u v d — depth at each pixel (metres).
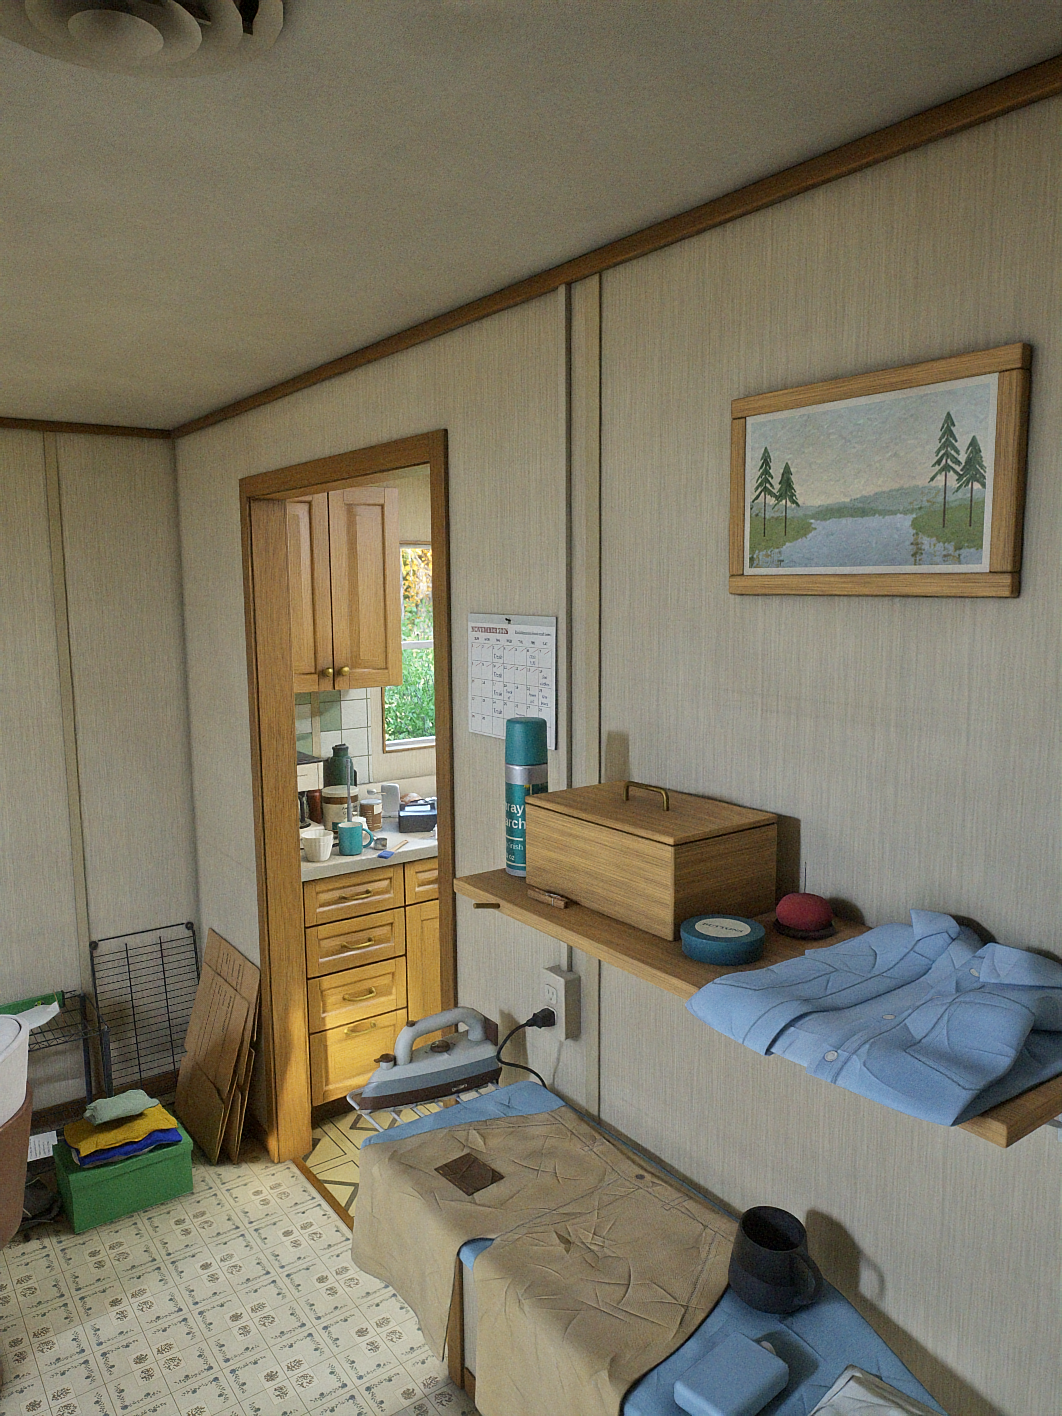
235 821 3.167
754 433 1.315
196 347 2.158
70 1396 2.211
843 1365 1.163
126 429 3.243
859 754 1.244
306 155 1.189
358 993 3.280
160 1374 2.272
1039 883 1.071
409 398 2.068
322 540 3.348
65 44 0.876
